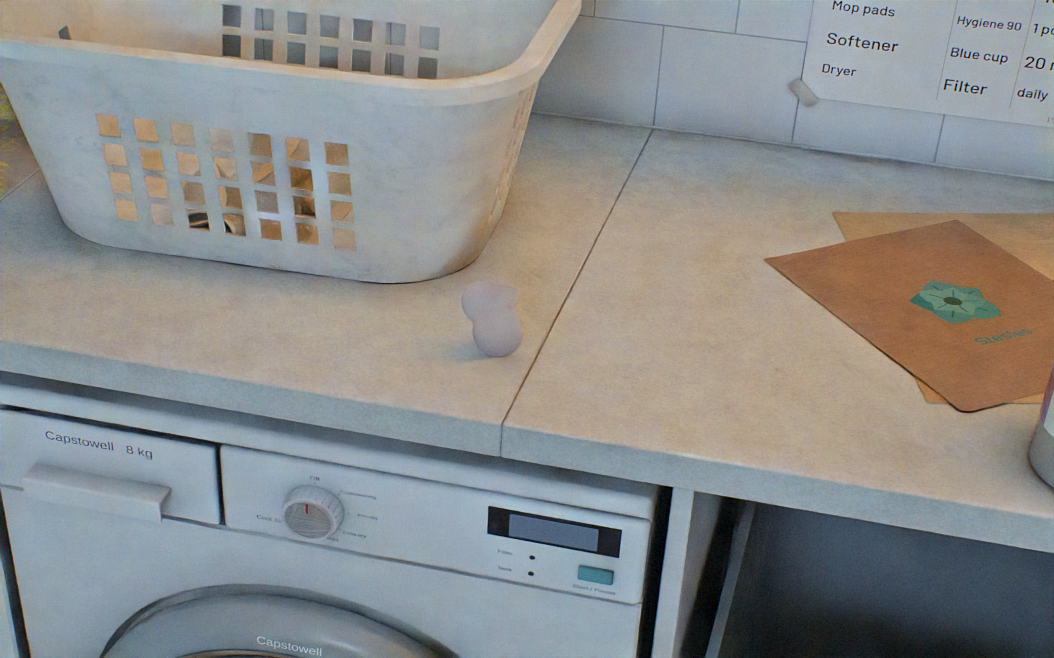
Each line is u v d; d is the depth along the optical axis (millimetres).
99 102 1433
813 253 1592
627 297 1509
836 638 2066
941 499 1259
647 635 1546
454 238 1495
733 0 1734
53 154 1495
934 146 1769
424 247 1485
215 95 1399
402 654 1491
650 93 1818
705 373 1401
